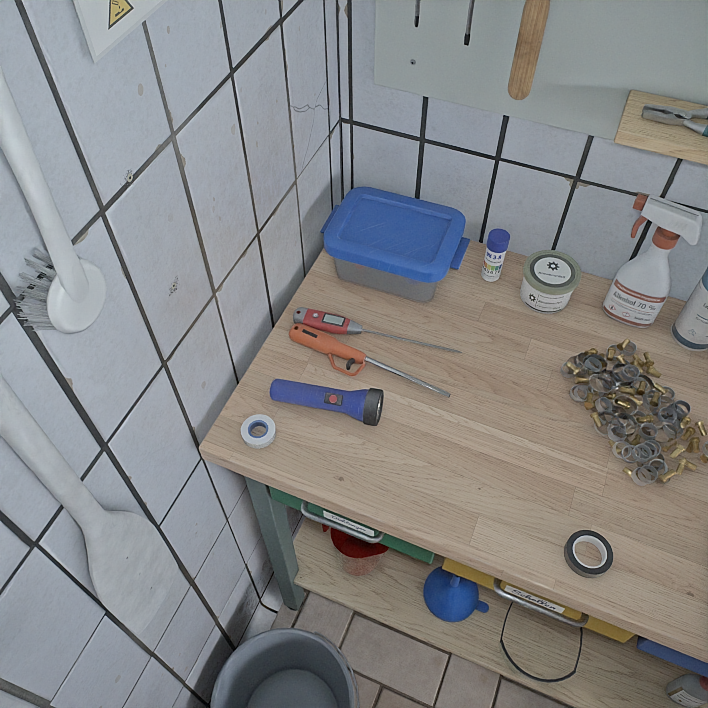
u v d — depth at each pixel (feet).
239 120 2.713
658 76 2.770
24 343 1.958
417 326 3.575
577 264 3.546
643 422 3.220
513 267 3.816
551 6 2.731
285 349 3.496
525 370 3.403
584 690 4.504
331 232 3.565
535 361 3.435
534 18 2.673
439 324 3.582
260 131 2.894
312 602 5.563
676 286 3.659
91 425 2.422
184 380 2.971
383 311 3.638
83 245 2.062
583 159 3.313
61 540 2.466
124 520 2.602
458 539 2.894
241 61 2.586
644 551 2.855
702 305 3.243
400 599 4.864
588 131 3.076
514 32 2.870
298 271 3.865
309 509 3.536
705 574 2.795
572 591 2.760
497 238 3.526
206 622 4.326
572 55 2.845
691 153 2.634
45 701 2.741
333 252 3.530
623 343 3.425
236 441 3.183
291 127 3.185
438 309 3.642
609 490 3.018
